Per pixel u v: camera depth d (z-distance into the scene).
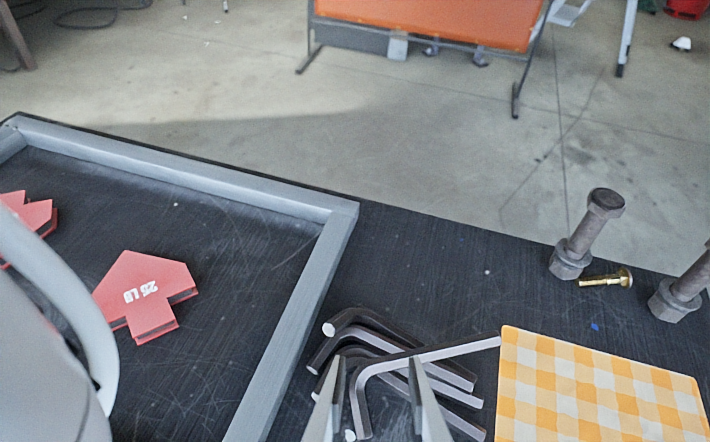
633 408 0.371
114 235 0.463
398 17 2.270
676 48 3.118
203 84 2.304
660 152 2.174
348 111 2.221
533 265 0.477
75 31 2.625
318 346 0.392
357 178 1.864
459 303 0.435
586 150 2.138
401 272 0.457
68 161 0.539
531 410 0.364
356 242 0.482
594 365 0.397
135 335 0.368
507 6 2.096
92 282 0.420
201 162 0.519
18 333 0.080
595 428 0.357
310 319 0.385
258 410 0.325
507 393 0.373
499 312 0.431
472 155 2.038
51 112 2.034
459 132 2.163
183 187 0.522
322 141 2.028
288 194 0.491
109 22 2.684
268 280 0.438
